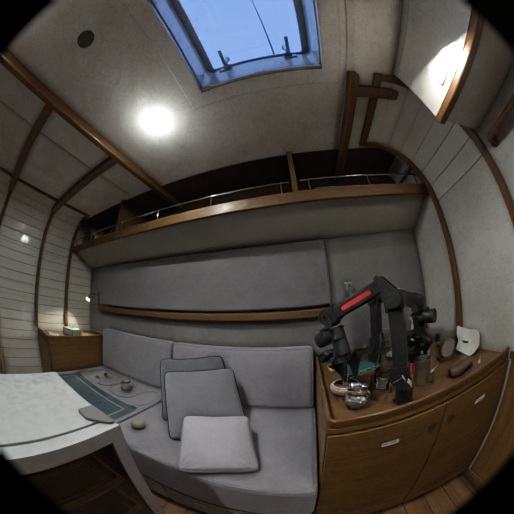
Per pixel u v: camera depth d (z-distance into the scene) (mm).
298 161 1156
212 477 324
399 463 215
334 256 1174
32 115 279
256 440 585
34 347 734
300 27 450
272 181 1376
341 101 681
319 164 1181
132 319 1415
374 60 410
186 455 385
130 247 1381
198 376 830
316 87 621
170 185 1299
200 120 792
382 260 1088
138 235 1272
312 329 1093
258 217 1110
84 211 1392
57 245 1258
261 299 1170
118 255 1477
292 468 376
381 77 477
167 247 1350
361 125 814
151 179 1175
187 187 1357
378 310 814
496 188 291
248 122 842
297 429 651
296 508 202
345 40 354
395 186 859
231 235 1227
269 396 921
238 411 715
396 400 365
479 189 397
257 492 264
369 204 971
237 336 1186
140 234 1263
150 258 1475
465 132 354
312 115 792
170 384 750
